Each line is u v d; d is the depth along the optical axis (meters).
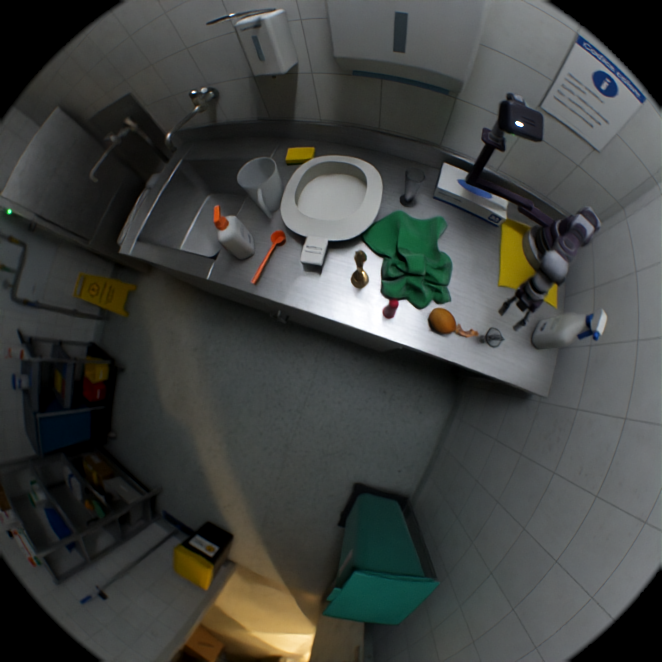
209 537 1.341
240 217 0.716
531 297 0.355
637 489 0.147
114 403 1.692
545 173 0.450
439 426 1.456
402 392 1.498
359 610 0.582
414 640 0.435
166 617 0.573
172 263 0.727
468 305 0.631
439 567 0.716
